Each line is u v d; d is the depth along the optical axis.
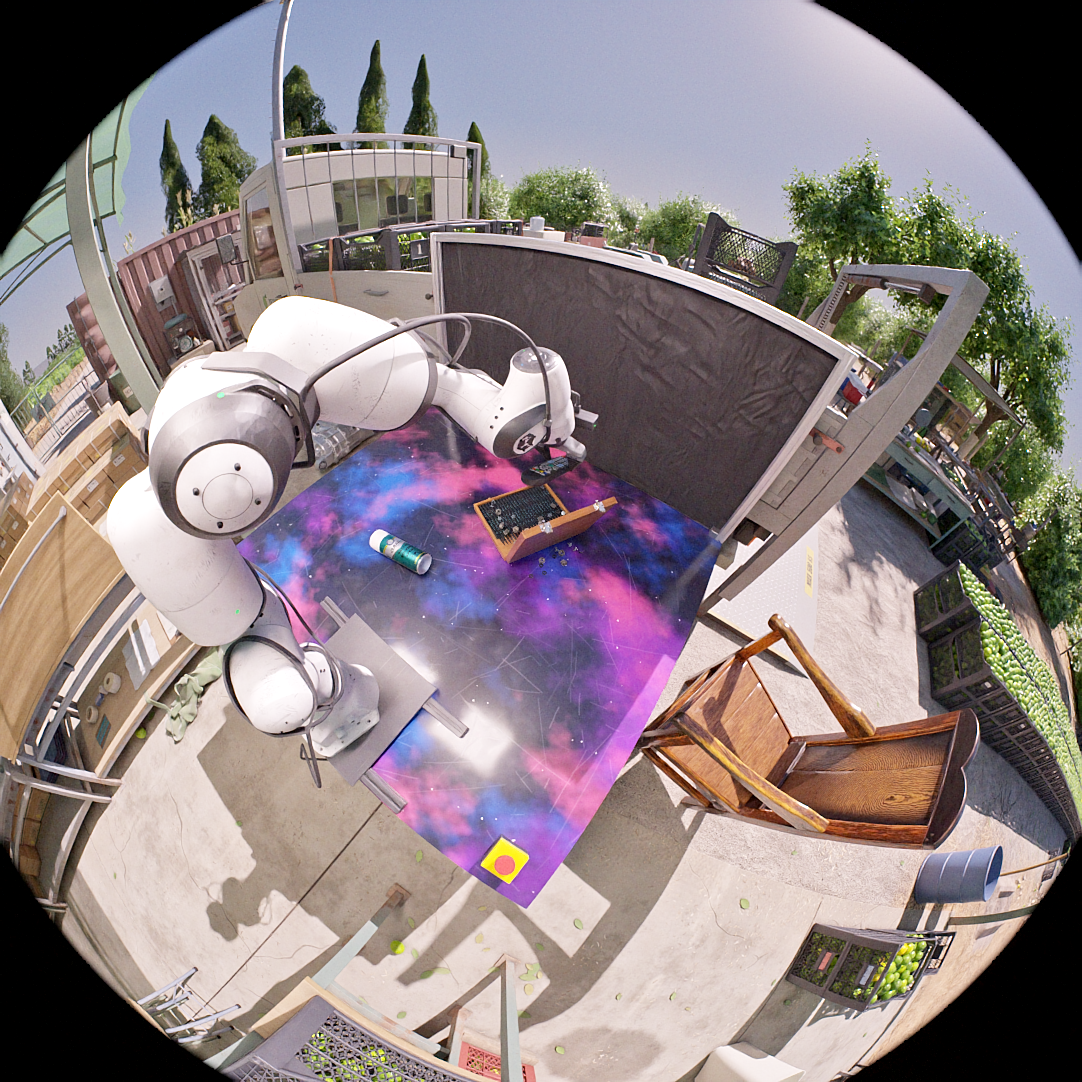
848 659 1.606
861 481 2.917
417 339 0.276
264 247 3.602
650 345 0.777
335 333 0.195
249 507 0.170
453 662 0.747
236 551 0.261
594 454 1.168
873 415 0.597
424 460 1.140
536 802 0.583
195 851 0.678
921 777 0.367
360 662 0.683
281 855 0.827
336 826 0.970
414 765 0.600
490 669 0.747
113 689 0.812
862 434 0.648
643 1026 0.474
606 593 0.894
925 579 2.120
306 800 1.005
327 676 0.461
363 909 0.774
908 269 0.456
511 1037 0.299
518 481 1.113
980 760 0.982
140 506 0.145
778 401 0.670
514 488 1.092
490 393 0.462
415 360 0.266
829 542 2.207
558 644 0.799
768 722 0.998
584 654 0.789
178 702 1.025
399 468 1.107
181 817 0.750
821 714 1.393
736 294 0.539
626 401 0.945
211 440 0.132
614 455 1.116
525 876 0.486
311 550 0.879
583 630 0.826
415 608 0.816
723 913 0.827
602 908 0.883
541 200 8.846
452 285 0.963
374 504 1.002
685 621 0.862
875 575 2.060
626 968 0.698
